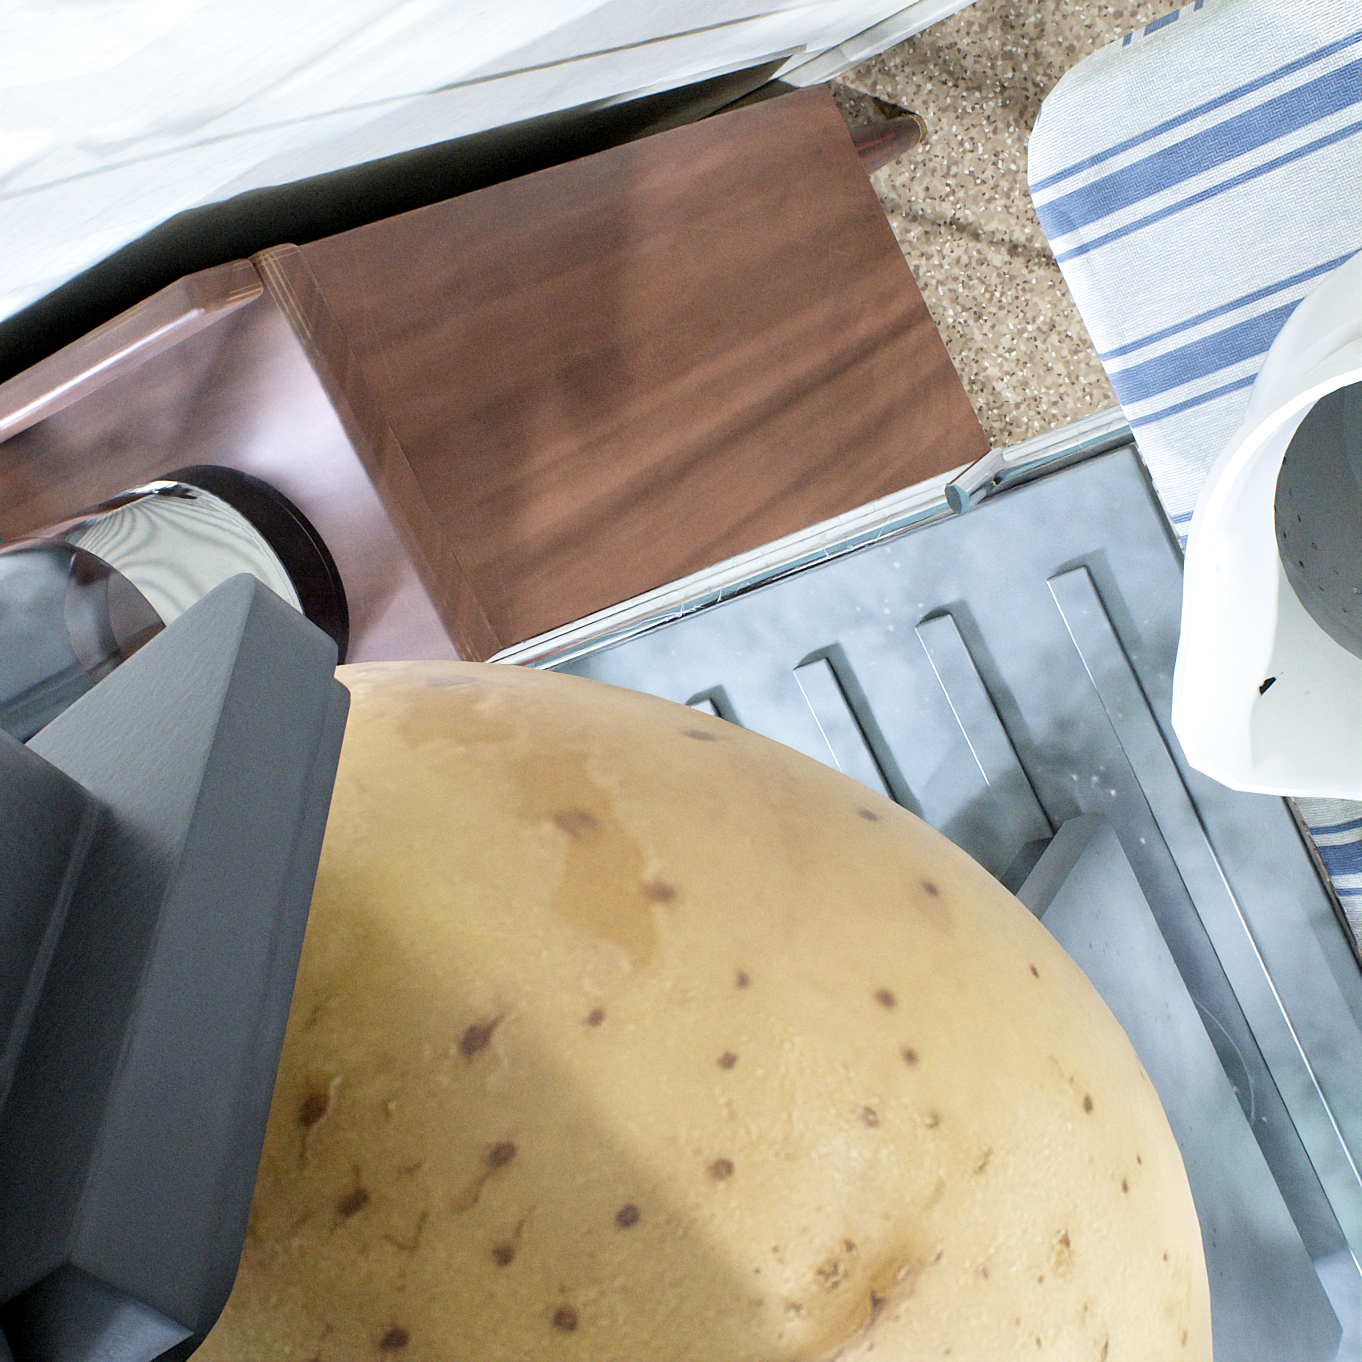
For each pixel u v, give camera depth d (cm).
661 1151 10.0
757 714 41.6
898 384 105.7
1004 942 11.3
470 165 92.4
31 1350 6.7
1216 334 33.5
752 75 113.0
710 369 90.9
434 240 77.3
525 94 78.5
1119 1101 11.4
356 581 72.1
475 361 77.1
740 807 11.0
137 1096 7.1
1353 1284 40.5
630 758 11.1
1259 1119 40.1
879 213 109.9
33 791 8.7
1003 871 40.5
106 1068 7.2
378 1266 9.9
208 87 51.0
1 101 43.0
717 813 10.9
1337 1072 39.0
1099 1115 11.1
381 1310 9.9
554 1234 9.8
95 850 8.6
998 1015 10.9
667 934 10.4
